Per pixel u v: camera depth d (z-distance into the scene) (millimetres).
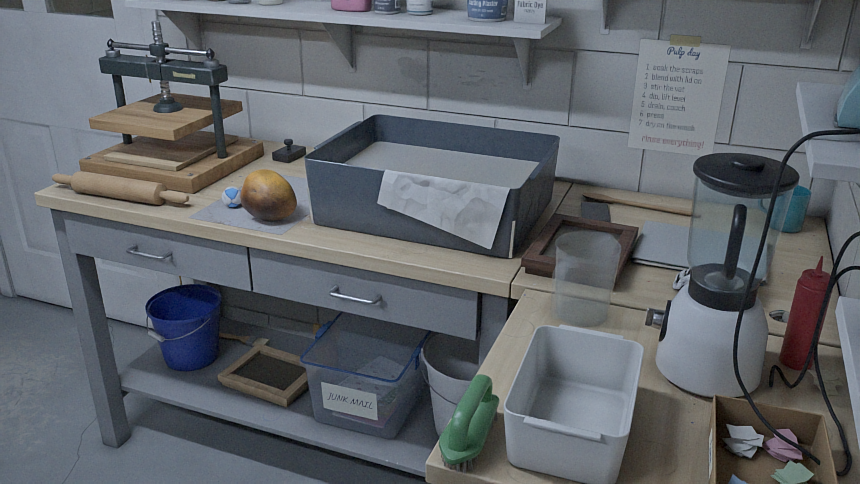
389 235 1744
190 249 1877
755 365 1190
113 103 2584
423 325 1703
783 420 1106
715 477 969
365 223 1754
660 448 1107
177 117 2049
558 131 2040
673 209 1886
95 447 2363
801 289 1236
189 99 2216
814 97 1131
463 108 2115
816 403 1205
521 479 1048
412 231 1715
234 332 2599
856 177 859
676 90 1884
